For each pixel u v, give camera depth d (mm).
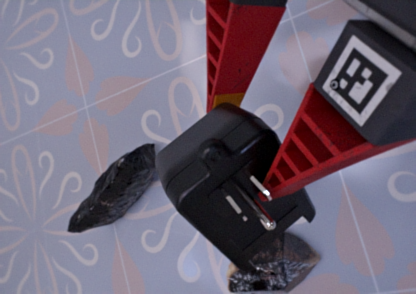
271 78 305
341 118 118
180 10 342
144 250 357
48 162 411
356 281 277
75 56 395
